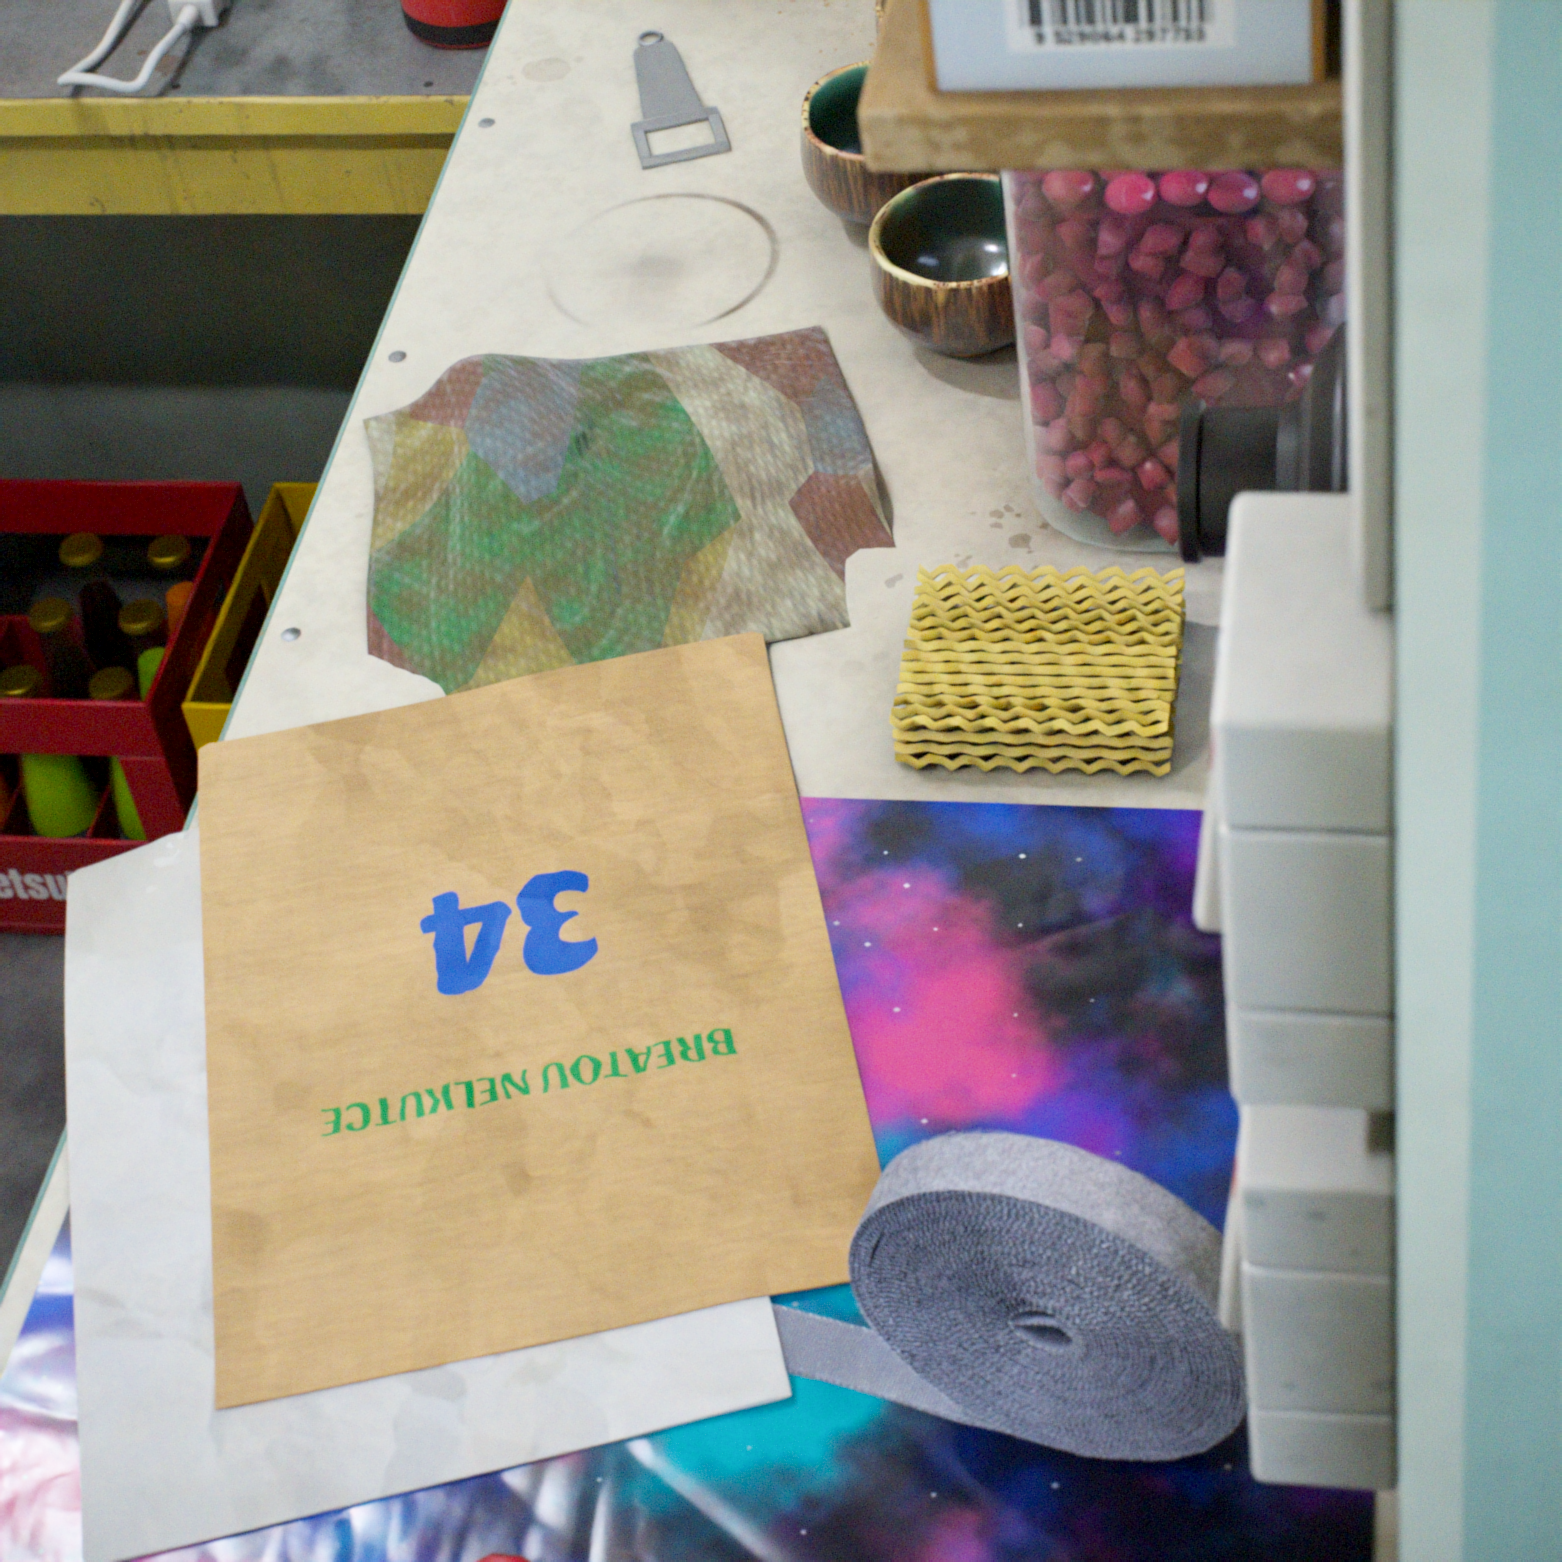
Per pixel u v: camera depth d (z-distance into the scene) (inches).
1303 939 20.76
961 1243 34.93
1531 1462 21.42
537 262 54.21
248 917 43.99
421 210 72.97
